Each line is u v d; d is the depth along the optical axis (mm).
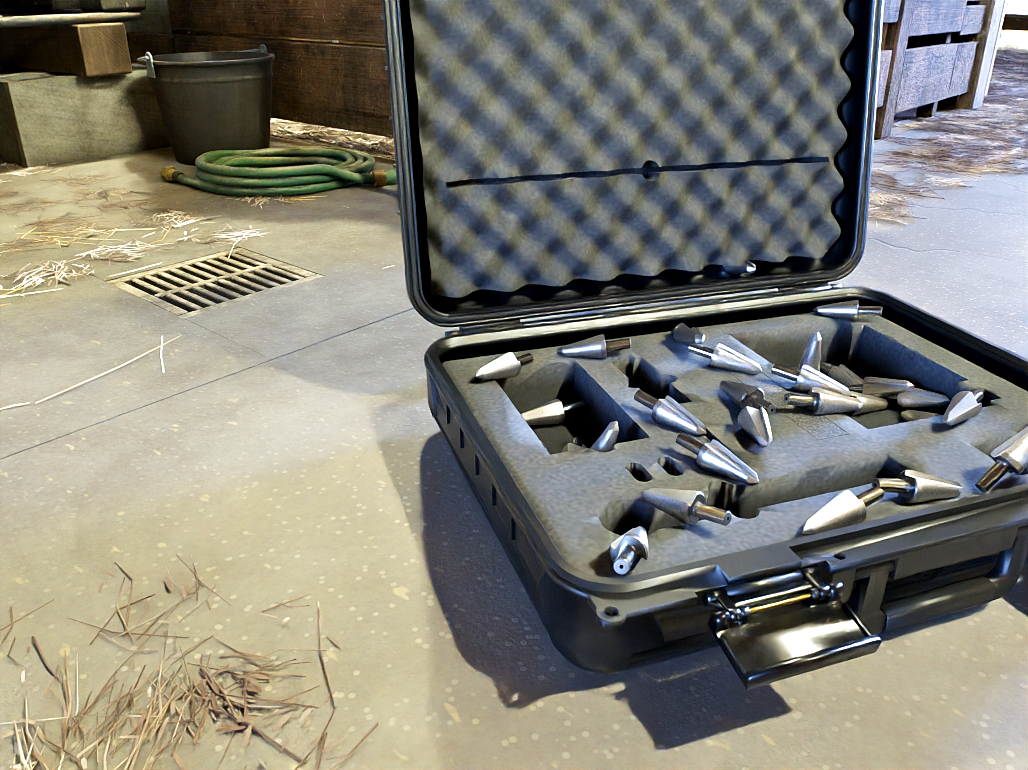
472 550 622
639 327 832
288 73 2037
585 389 755
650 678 508
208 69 1775
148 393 855
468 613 561
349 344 970
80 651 525
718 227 871
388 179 1699
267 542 630
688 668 516
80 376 891
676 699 493
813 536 496
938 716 481
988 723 476
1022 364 730
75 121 1923
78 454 744
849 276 1200
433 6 712
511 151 778
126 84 1985
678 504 531
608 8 761
